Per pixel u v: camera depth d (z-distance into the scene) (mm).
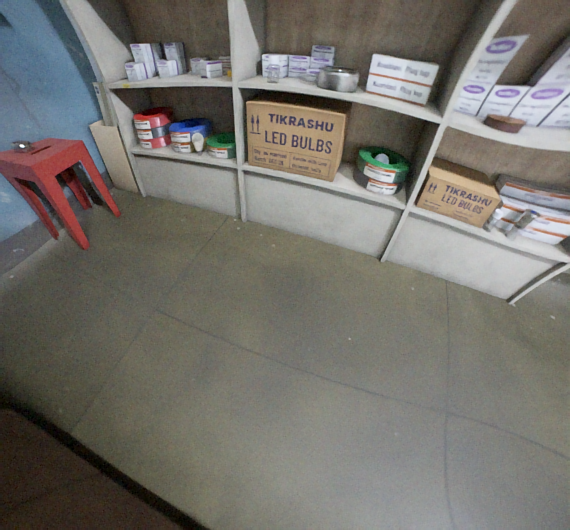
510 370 714
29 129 862
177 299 888
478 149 747
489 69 558
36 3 820
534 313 873
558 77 537
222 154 965
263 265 1008
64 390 632
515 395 660
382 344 797
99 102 1036
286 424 633
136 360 727
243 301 895
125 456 539
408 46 623
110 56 809
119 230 1127
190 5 729
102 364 703
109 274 948
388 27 608
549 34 539
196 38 803
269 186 995
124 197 1314
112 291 894
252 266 1003
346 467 553
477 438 584
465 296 931
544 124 594
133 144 1096
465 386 687
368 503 495
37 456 409
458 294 937
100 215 1207
